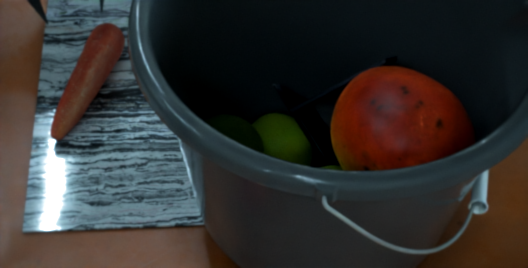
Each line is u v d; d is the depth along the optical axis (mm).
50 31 1167
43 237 981
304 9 1005
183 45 923
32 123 1078
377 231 812
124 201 1007
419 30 984
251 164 727
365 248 836
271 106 1068
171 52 896
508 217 1003
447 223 897
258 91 1049
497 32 898
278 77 1050
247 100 1047
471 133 886
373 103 879
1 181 1026
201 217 959
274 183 727
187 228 990
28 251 971
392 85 887
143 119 1079
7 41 1160
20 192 1017
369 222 796
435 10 961
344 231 806
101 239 981
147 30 814
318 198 724
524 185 1030
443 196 804
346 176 719
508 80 875
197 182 871
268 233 837
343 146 895
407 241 851
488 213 1006
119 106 1091
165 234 985
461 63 955
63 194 1012
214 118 953
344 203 767
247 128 946
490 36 909
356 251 839
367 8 999
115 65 1132
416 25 984
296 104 1017
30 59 1142
